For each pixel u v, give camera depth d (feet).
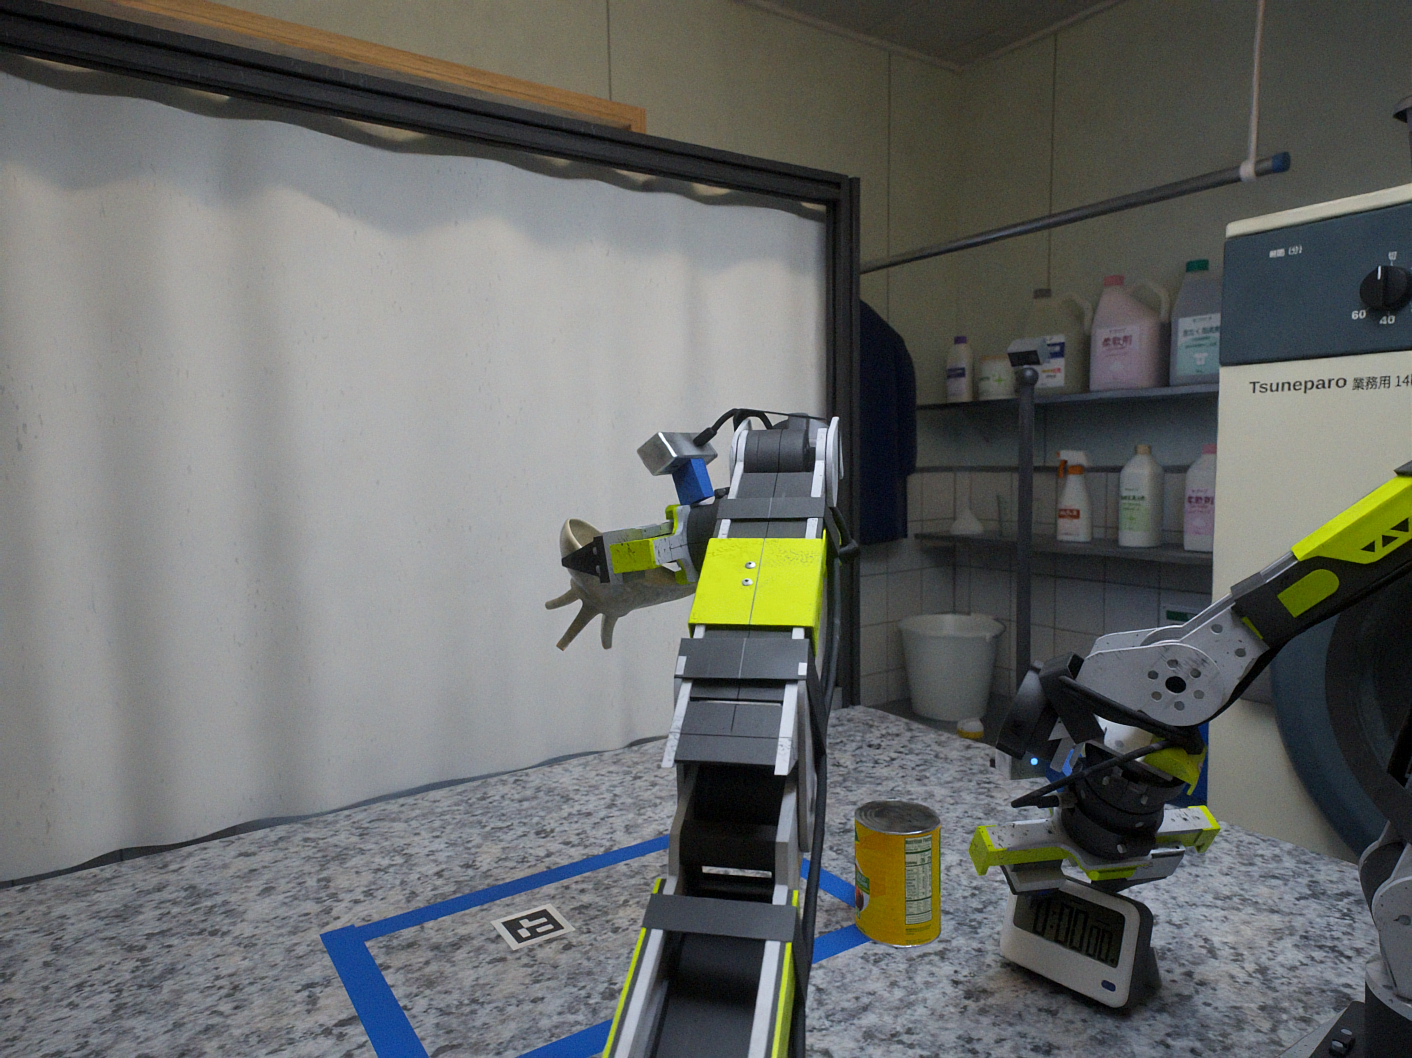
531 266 4.064
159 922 2.867
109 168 3.216
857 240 4.847
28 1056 2.259
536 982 2.484
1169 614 7.766
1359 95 6.498
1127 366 7.296
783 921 1.357
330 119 3.580
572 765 4.179
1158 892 2.936
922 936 2.627
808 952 1.436
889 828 2.628
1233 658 1.946
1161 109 7.591
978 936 2.680
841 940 2.663
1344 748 3.956
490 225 3.918
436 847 3.342
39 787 3.209
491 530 4.009
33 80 3.096
